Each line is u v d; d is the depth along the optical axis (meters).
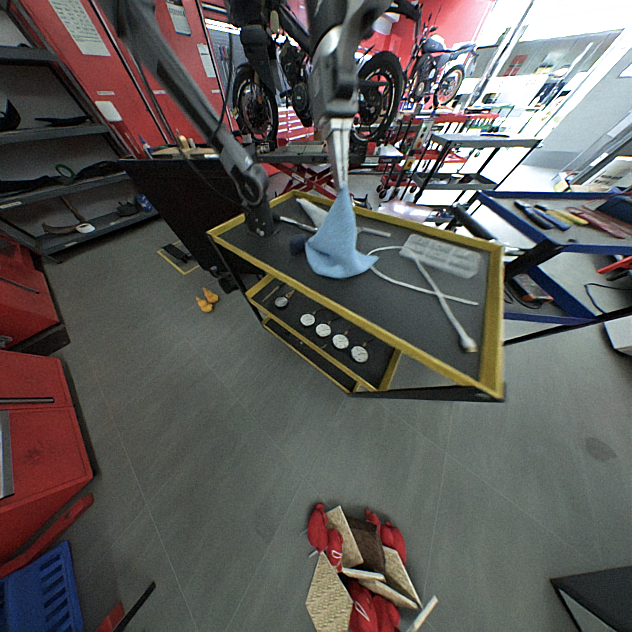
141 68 0.187
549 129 4.153
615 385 0.933
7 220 1.667
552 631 0.518
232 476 0.750
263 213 0.384
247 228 0.478
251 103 1.638
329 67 0.192
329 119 0.223
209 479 0.746
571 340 1.103
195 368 1.056
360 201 2.570
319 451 0.794
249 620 0.542
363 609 0.480
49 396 0.859
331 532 0.584
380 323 0.270
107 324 1.285
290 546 0.629
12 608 0.487
